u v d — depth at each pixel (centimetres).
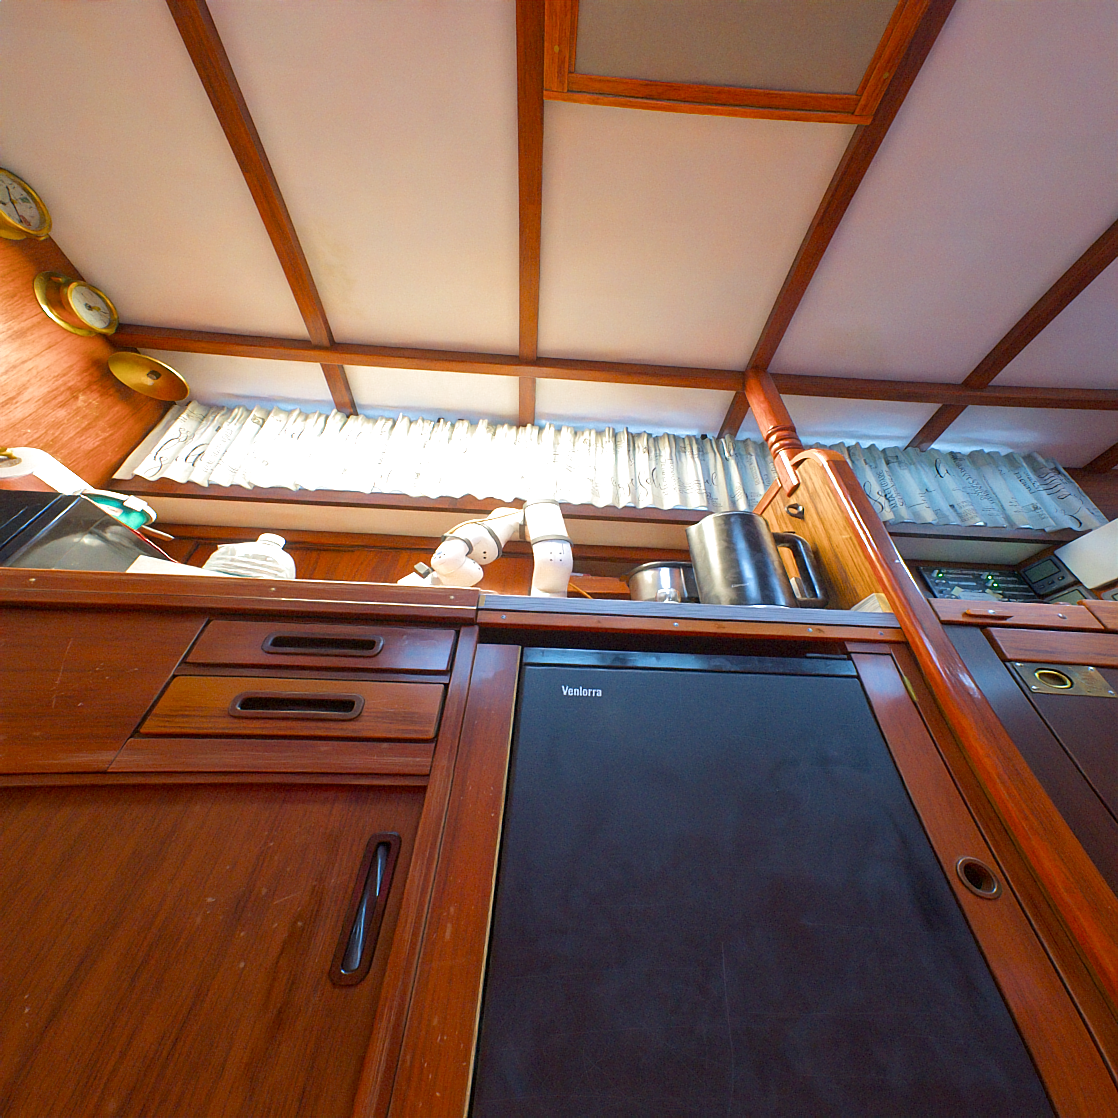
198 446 134.7
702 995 43.0
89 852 49.5
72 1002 43.1
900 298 121.2
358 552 144.7
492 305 123.7
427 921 45.3
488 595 68.3
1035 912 49.4
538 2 81.7
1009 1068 42.2
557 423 153.7
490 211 106.9
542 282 118.8
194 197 107.1
